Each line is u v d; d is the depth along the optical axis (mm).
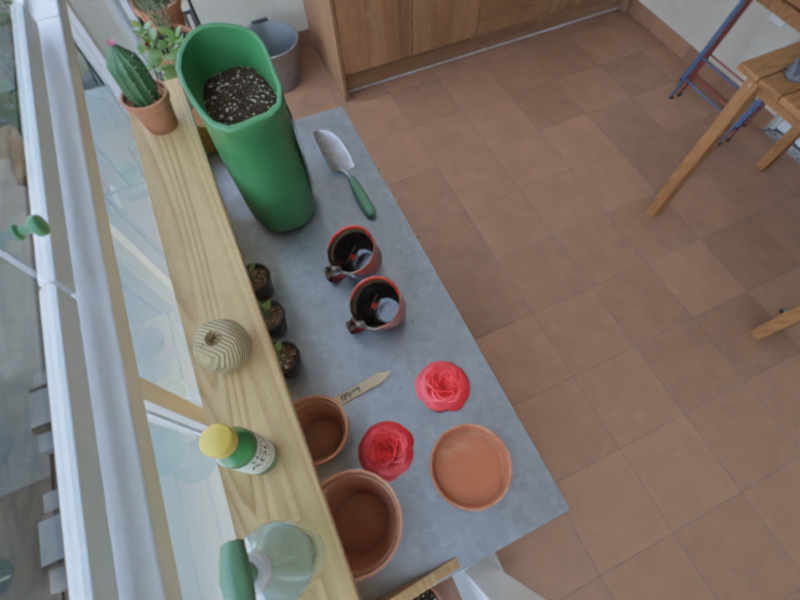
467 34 2348
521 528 700
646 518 1476
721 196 2080
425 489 726
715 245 1958
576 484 1524
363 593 663
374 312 860
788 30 2003
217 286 683
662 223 2012
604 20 2684
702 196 2080
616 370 1704
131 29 2152
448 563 672
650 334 1770
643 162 2176
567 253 1942
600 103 2363
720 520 1473
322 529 534
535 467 741
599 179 2129
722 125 1547
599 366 1712
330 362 824
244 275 692
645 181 2122
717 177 2132
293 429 586
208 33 803
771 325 1671
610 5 2691
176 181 777
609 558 1425
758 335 1739
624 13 2708
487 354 1735
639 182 2120
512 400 1654
